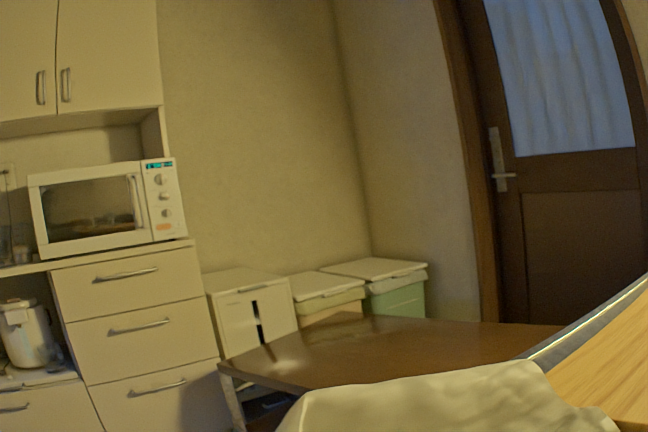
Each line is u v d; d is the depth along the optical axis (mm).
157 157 1676
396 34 2020
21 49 1281
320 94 2310
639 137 1334
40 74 1330
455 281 2022
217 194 2040
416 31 1919
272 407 1798
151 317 1448
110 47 1454
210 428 1537
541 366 314
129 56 1493
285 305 1729
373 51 2167
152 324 1413
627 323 313
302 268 2259
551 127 1635
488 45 1761
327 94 2331
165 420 1452
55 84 1378
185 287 1510
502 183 1854
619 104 1382
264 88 2152
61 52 1362
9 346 1295
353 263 2296
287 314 1733
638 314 324
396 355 1308
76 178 1323
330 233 2340
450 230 1997
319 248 2308
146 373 1430
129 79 1498
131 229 1640
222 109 2048
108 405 1352
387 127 2199
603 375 242
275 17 2175
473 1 1756
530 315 1851
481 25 1761
